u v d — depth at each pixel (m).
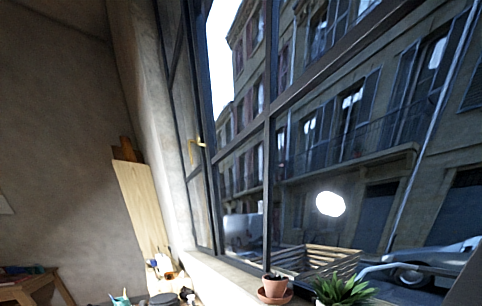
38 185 1.660
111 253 2.173
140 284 2.498
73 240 1.937
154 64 0.823
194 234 1.179
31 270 1.638
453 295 0.216
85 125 1.678
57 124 1.587
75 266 2.031
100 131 1.745
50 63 1.453
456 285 0.211
